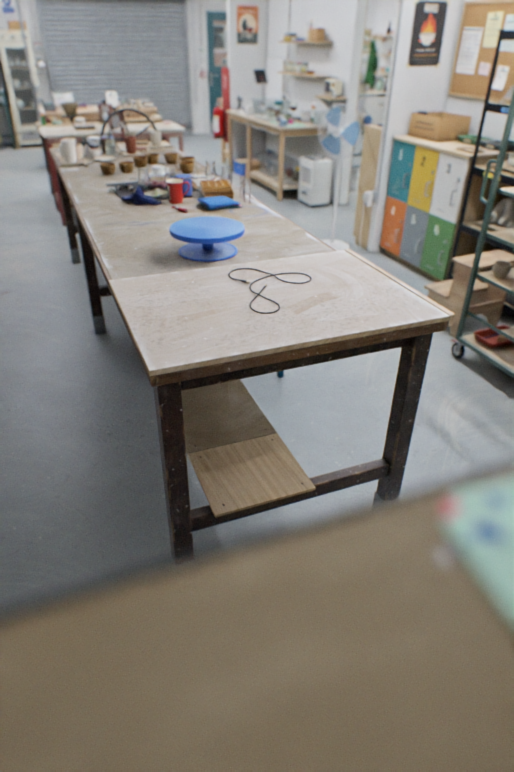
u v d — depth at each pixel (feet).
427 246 14.216
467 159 12.359
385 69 34.165
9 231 17.910
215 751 0.583
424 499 0.903
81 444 8.620
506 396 9.872
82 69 31.541
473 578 0.772
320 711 0.618
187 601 0.737
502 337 10.486
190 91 34.122
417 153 13.888
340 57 18.944
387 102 14.253
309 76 19.846
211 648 0.680
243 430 7.023
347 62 18.614
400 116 14.477
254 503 5.926
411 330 5.504
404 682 0.646
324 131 20.729
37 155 29.219
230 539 7.016
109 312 12.734
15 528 7.144
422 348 5.836
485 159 12.515
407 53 13.690
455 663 0.667
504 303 12.221
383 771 0.568
